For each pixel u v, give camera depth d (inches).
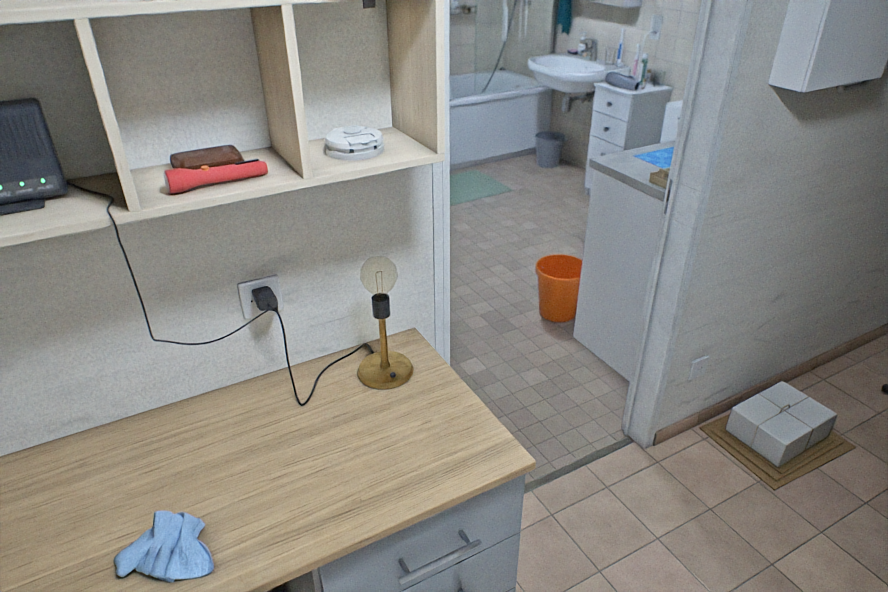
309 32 45.17
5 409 46.91
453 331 123.85
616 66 171.66
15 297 43.72
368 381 54.81
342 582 43.63
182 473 46.72
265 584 39.21
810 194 87.12
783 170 81.39
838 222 94.42
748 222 82.92
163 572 39.10
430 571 48.27
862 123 85.33
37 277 43.82
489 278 141.37
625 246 102.49
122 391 50.80
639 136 163.40
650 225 96.36
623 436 99.18
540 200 178.56
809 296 100.72
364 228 54.84
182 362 52.22
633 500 88.54
